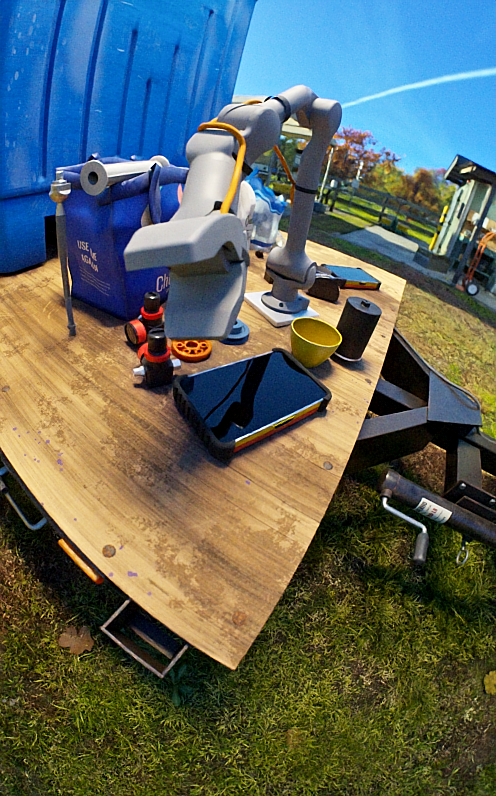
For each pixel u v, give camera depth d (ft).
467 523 1.613
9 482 2.408
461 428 2.283
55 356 1.502
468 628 1.829
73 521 0.862
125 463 1.110
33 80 1.290
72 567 2.015
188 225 0.702
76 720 0.932
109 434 1.201
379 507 3.035
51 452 1.051
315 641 1.867
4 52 0.957
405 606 2.142
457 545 2.614
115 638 0.622
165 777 0.720
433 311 9.316
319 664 1.690
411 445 2.279
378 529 2.780
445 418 2.124
